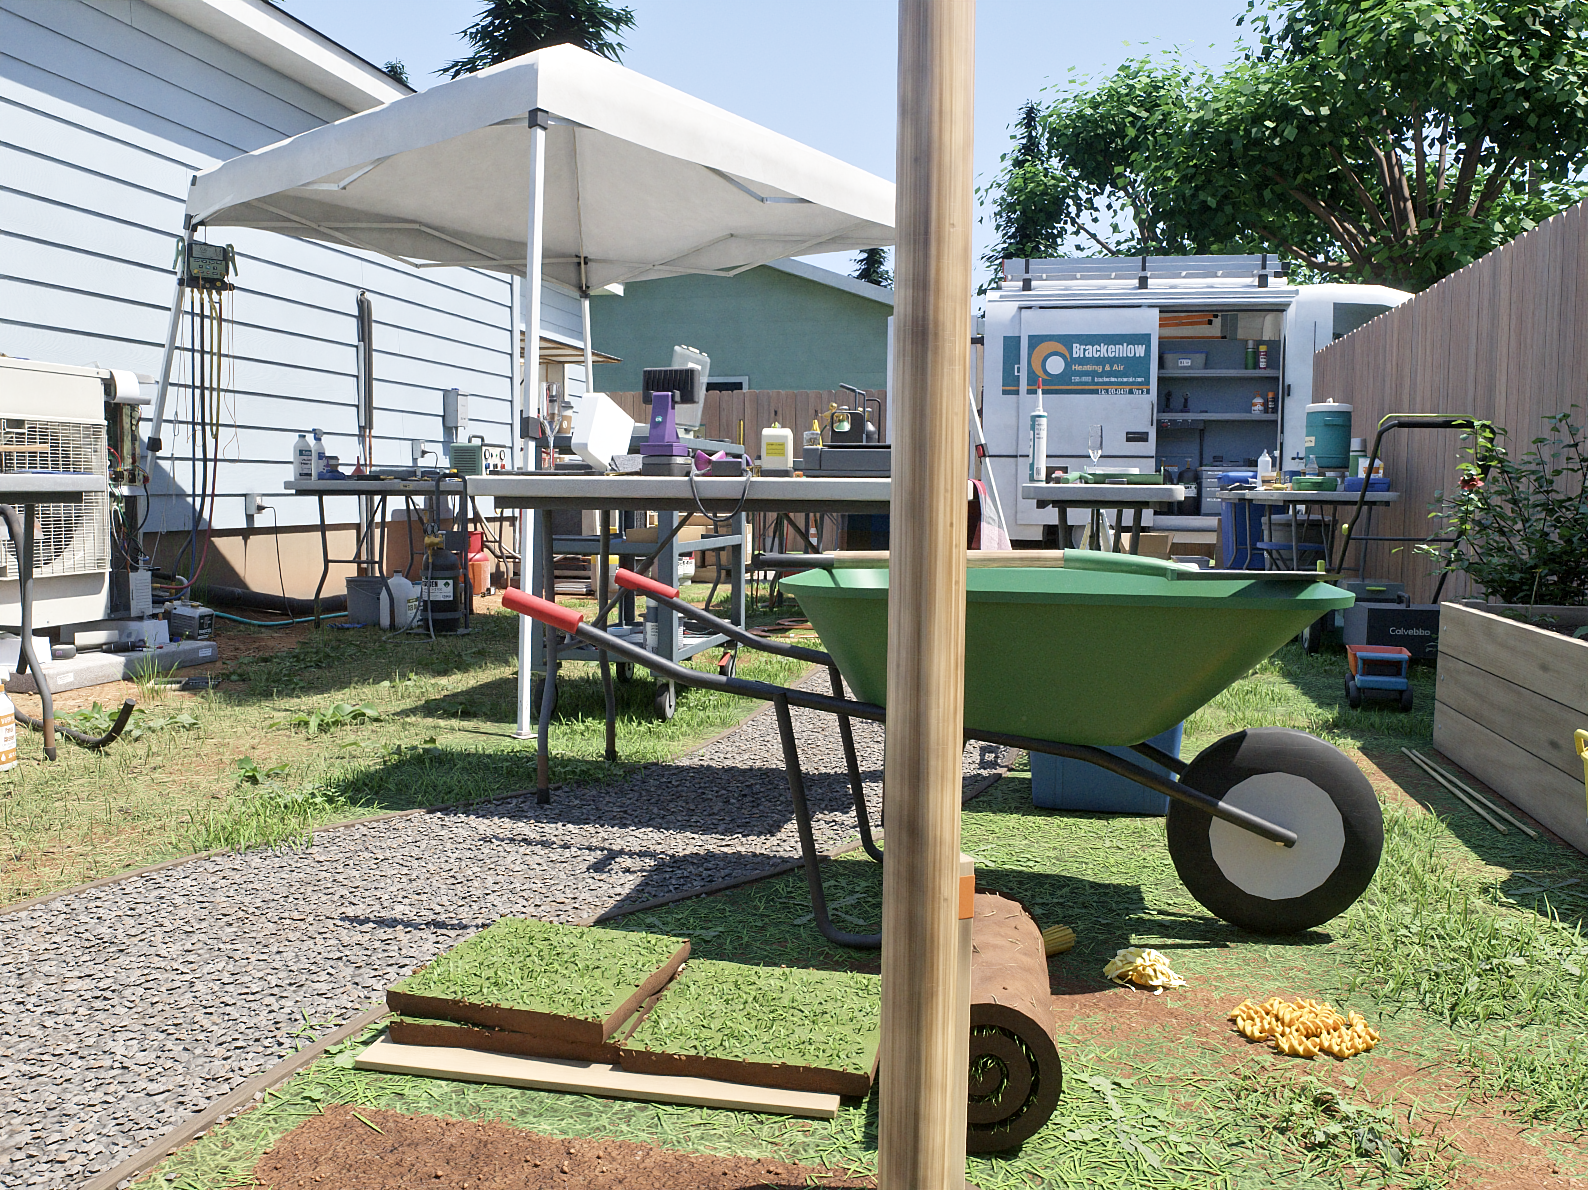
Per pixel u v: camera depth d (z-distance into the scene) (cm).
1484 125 1555.6
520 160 616.3
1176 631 180.6
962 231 57.5
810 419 1380.1
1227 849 203.6
